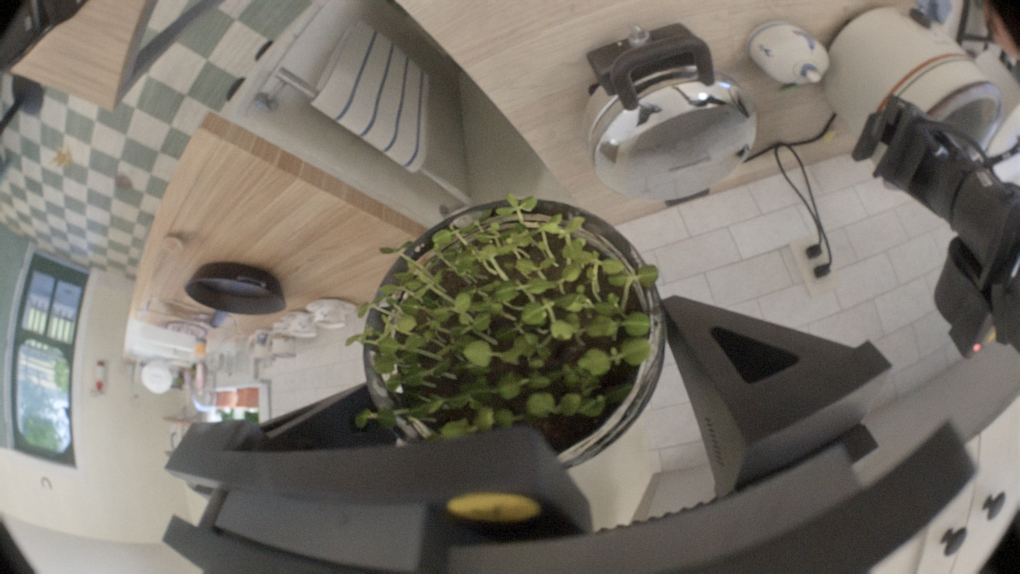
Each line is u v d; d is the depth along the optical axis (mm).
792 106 350
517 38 274
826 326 415
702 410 63
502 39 273
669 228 610
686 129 282
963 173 67
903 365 307
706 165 334
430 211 699
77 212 1043
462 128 997
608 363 58
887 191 381
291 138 417
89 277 1602
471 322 88
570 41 280
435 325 82
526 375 80
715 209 573
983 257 58
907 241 344
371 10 709
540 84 333
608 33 271
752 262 514
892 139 121
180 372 1942
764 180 533
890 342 335
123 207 1241
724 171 350
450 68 1091
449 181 814
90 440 1137
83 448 1025
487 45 278
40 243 1000
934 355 266
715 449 58
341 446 70
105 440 1291
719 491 59
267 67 395
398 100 549
